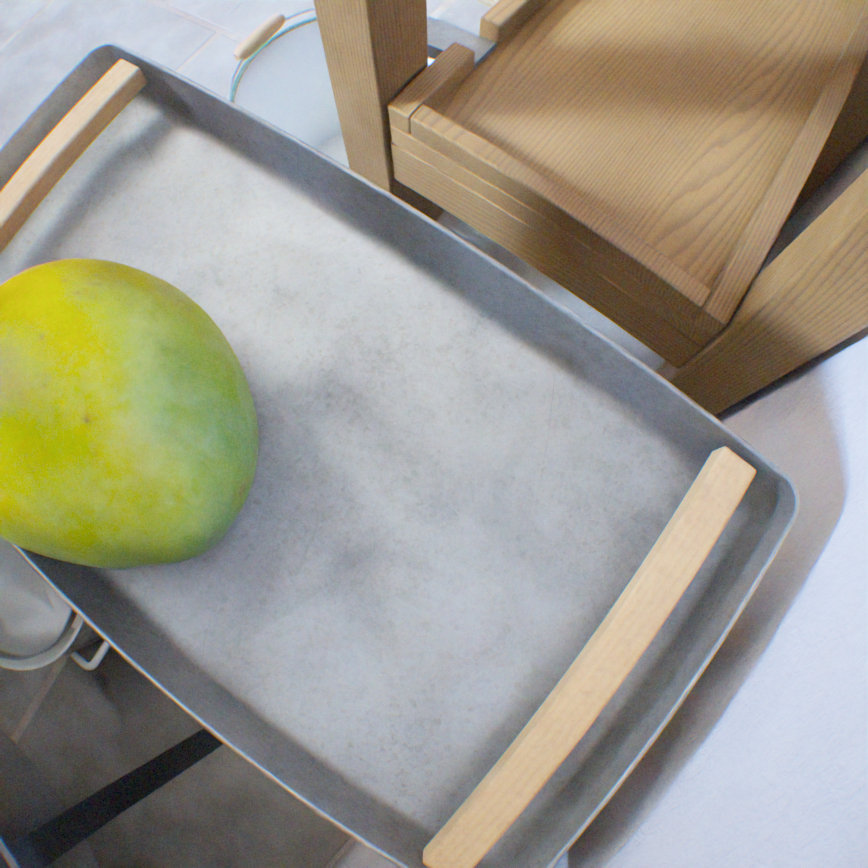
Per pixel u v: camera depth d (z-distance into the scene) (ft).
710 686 1.040
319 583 1.044
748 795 0.716
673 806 0.862
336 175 1.046
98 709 3.026
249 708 0.994
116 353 0.741
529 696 1.010
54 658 2.316
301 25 2.744
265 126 1.042
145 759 2.983
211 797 2.953
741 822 0.686
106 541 0.775
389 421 1.087
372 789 0.980
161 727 3.015
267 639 1.028
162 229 1.153
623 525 1.056
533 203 1.799
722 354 1.781
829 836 0.525
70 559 0.832
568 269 2.007
